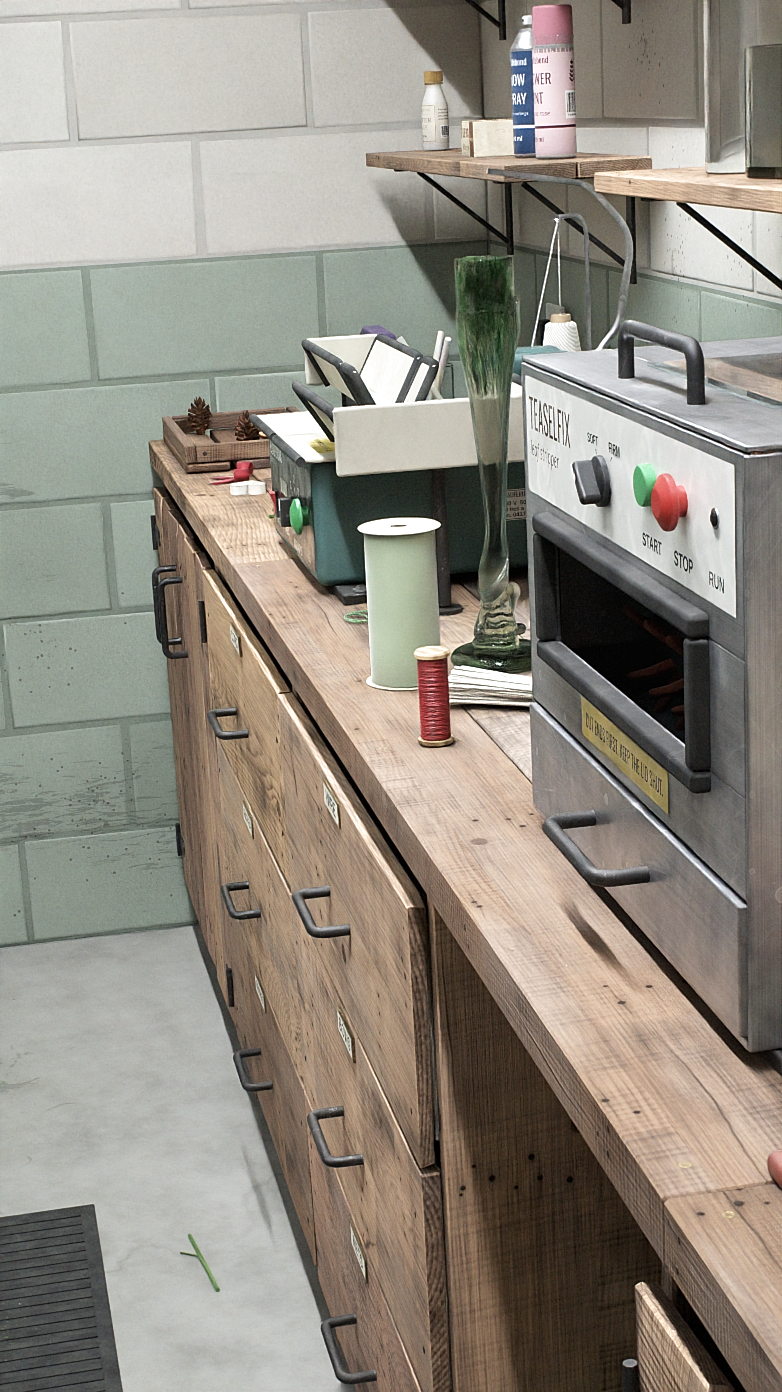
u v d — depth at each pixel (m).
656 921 1.407
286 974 2.614
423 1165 1.843
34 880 3.950
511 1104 1.830
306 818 2.308
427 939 1.818
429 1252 1.864
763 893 1.241
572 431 1.498
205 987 3.746
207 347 3.777
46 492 3.782
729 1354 1.048
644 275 3.002
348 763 1.996
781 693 1.213
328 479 2.487
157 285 3.734
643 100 2.926
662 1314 1.172
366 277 3.802
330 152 3.738
